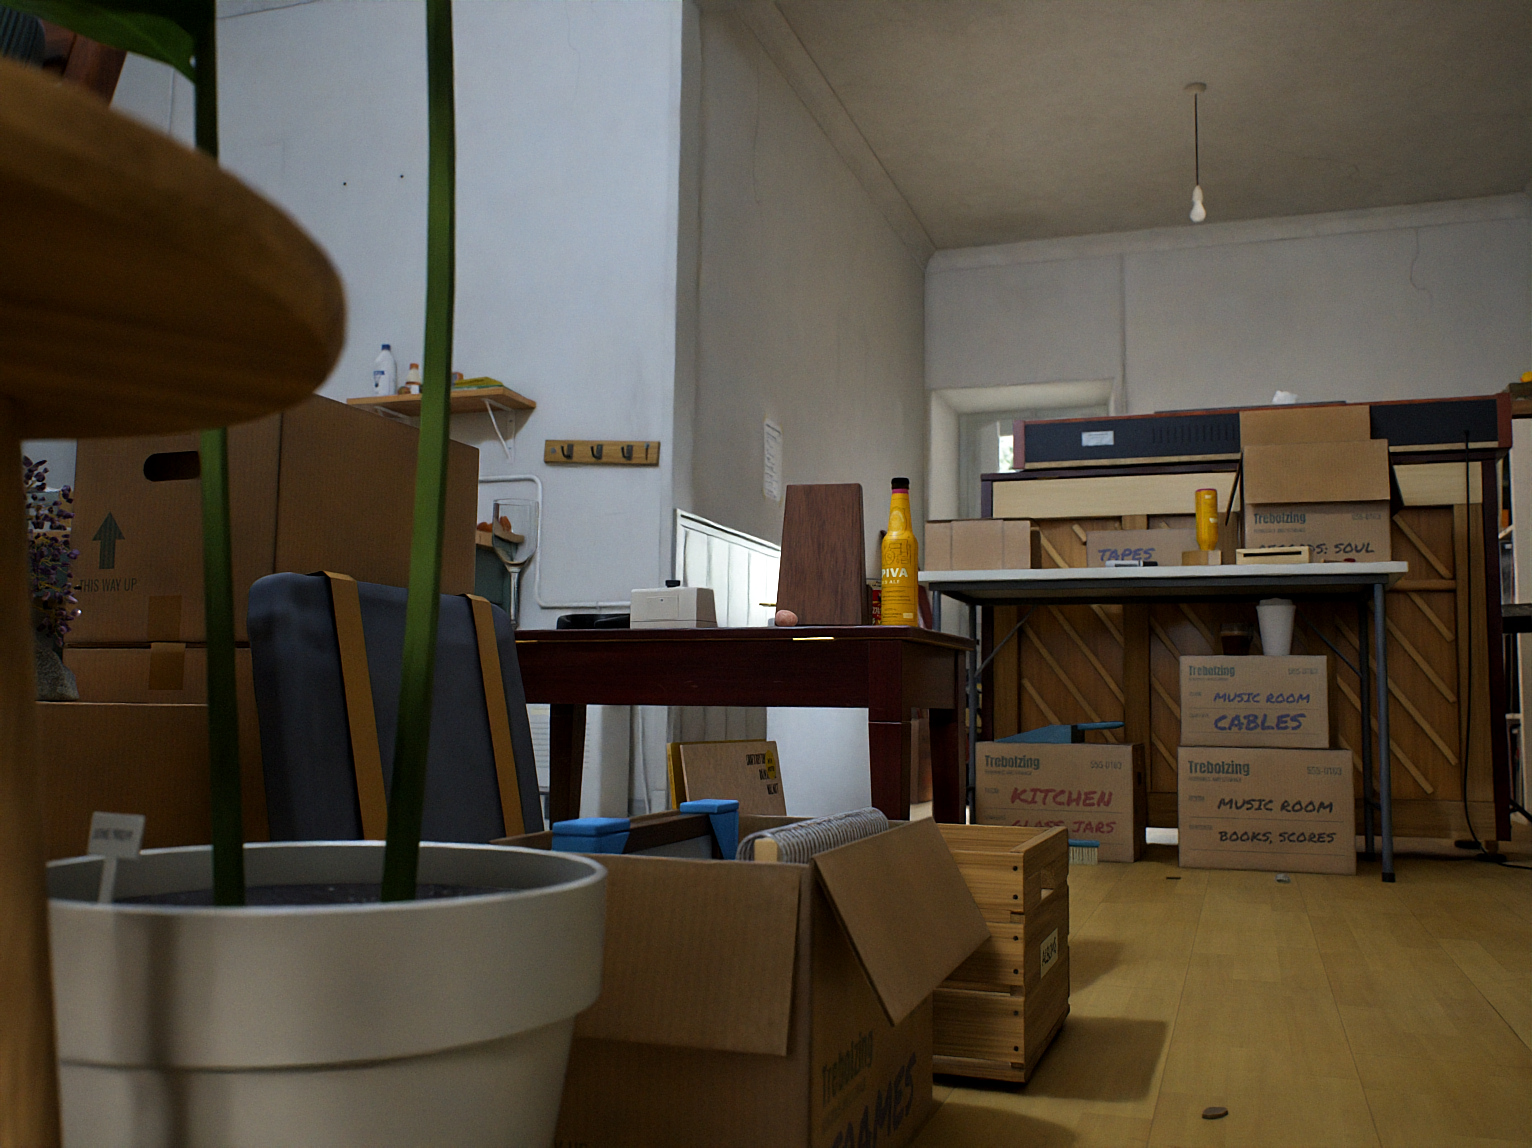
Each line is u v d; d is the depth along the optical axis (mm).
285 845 871
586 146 4515
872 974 906
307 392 475
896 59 5527
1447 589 3722
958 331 7769
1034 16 5173
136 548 1618
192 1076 590
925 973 1021
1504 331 6859
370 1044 596
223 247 335
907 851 1152
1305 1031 1627
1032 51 5445
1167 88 5750
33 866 495
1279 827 3333
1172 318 7392
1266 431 3833
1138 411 7400
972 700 3998
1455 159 6436
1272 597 3762
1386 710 3186
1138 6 5090
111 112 298
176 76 5114
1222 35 5297
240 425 1582
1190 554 3428
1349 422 3770
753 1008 899
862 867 1011
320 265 385
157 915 584
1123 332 7458
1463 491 3719
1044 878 1568
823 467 5881
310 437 1608
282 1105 595
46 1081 499
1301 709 3346
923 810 5301
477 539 4095
